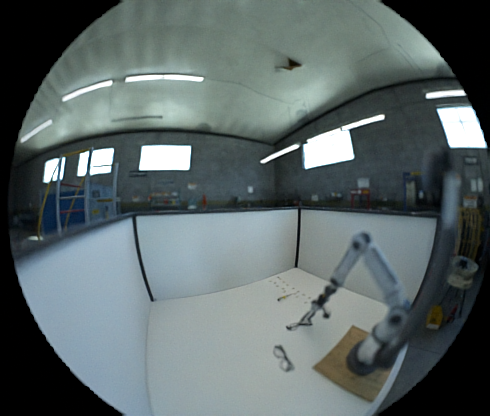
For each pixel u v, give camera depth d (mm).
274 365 282
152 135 4624
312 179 5236
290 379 202
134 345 195
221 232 836
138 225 591
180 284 706
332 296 679
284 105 4083
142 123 3899
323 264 924
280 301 720
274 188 7656
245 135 6464
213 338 426
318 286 826
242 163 6717
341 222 808
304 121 5019
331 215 882
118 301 250
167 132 4940
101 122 2577
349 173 3726
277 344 396
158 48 1132
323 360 249
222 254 842
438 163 71
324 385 134
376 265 268
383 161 2587
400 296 164
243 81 2927
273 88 3223
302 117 4744
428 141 1109
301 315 571
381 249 540
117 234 374
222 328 499
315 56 1731
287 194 6255
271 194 7575
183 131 5243
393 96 1585
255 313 623
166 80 2292
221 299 744
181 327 456
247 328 508
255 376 233
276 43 1543
